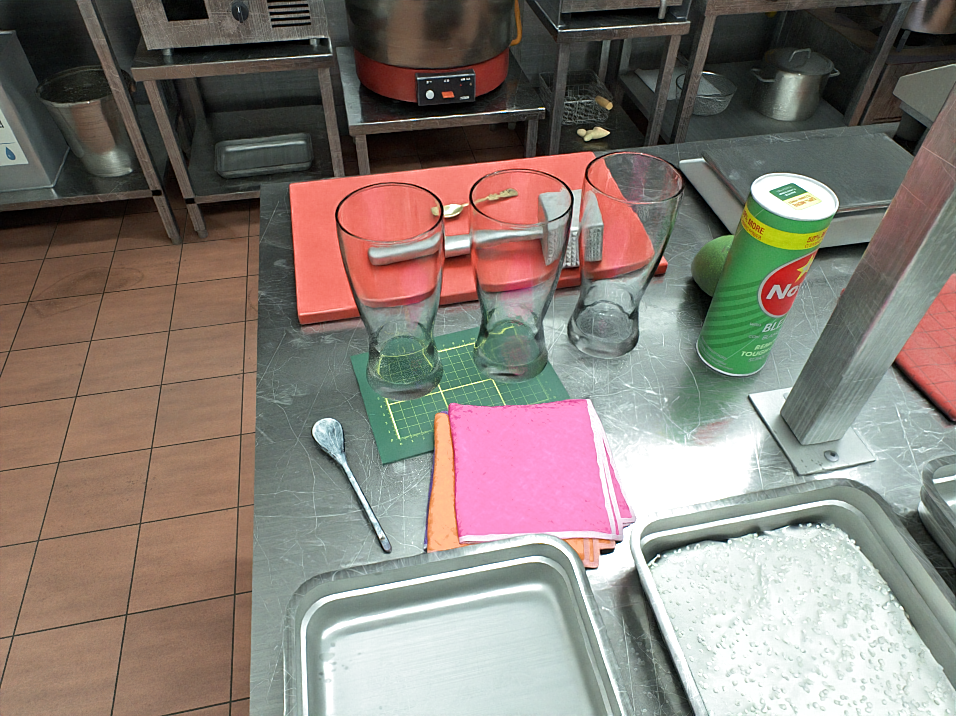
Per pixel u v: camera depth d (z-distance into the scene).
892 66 2.159
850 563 0.485
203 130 2.282
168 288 1.941
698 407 0.612
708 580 0.480
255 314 1.870
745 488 0.553
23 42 2.131
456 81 1.905
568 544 0.466
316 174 2.097
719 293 0.604
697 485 0.554
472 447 0.554
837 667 0.424
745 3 1.881
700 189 0.840
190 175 2.084
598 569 0.502
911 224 0.430
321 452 0.572
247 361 1.745
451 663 0.453
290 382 0.627
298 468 0.561
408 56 1.861
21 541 1.384
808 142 0.829
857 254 0.775
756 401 0.613
